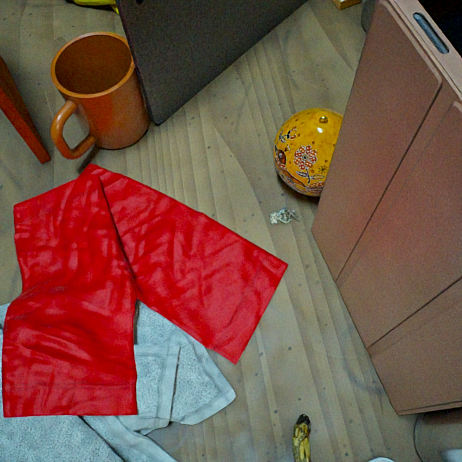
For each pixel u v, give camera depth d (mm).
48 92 503
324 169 389
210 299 403
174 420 357
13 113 394
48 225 431
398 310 290
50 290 388
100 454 324
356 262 338
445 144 186
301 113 403
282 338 390
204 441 359
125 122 435
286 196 443
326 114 386
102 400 335
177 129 478
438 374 263
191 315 395
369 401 367
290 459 352
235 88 497
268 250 422
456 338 229
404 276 265
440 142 189
